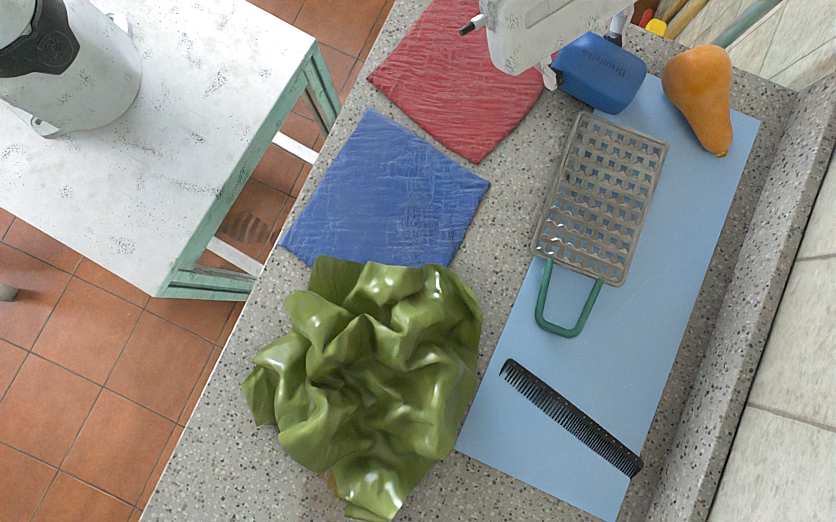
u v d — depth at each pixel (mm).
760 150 520
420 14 540
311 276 478
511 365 483
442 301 467
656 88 527
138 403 1329
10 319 1359
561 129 522
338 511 468
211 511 467
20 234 1392
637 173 514
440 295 473
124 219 562
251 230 1396
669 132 520
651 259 501
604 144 518
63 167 570
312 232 503
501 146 519
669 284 498
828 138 459
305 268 500
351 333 431
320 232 503
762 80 531
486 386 483
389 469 458
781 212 466
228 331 1357
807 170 457
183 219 562
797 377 387
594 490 470
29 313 1362
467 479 472
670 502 442
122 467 1306
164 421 1323
